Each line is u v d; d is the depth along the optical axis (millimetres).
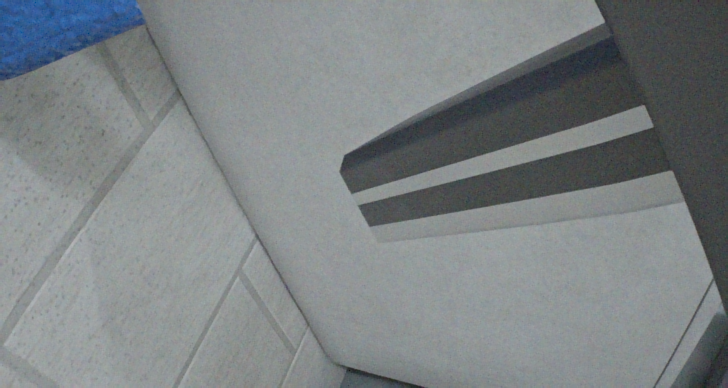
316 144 501
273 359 760
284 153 528
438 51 377
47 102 384
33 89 371
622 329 556
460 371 779
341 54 410
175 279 550
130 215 482
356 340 820
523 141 56
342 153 498
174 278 549
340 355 895
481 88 70
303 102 465
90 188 435
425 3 351
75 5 226
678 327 518
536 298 566
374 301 699
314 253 658
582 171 51
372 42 391
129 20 240
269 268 720
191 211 561
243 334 681
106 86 435
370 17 375
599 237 461
